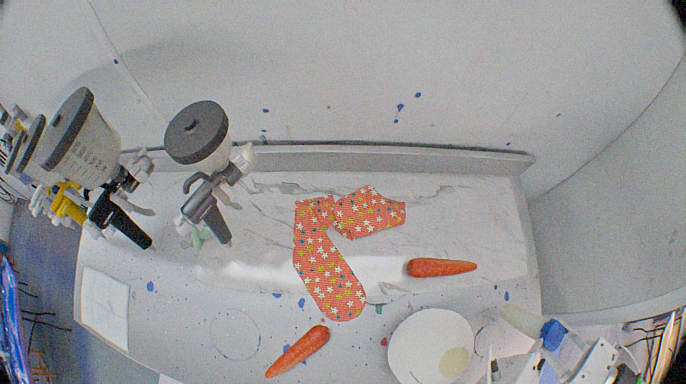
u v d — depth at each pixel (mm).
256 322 387
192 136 172
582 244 489
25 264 965
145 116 374
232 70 306
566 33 179
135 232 294
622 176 326
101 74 249
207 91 339
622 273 279
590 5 115
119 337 328
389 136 458
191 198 226
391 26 246
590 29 149
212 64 291
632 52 119
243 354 356
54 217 217
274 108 388
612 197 369
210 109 185
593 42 164
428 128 429
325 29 254
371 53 287
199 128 175
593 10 118
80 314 327
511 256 431
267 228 469
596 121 316
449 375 217
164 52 253
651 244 181
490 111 367
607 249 367
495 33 226
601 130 336
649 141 201
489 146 468
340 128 440
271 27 248
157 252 437
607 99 247
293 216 480
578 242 510
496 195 497
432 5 211
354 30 255
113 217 243
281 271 432
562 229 603
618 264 306
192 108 187
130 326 349
